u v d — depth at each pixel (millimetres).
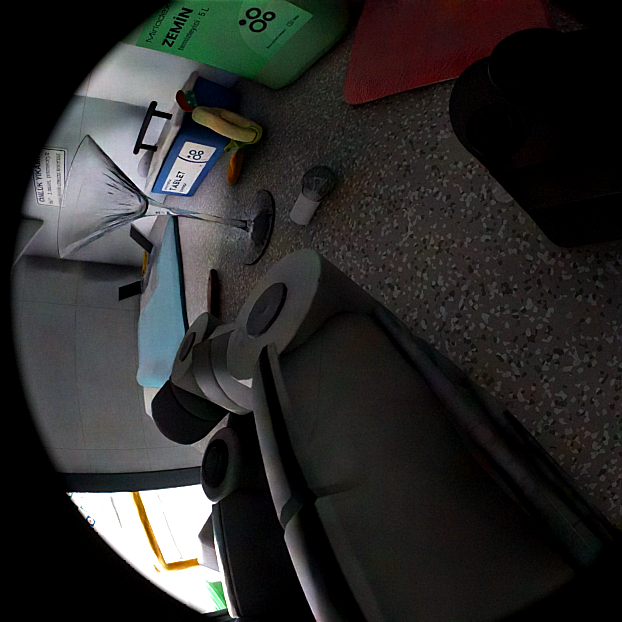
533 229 122
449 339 148
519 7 103
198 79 341
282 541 64
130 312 1103
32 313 721
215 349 56
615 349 94
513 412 122
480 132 53
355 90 190
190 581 1580
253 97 360
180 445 1114
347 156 208
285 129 276
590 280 104
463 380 65
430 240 159
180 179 427
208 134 355
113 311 1041
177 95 233
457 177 149
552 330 114
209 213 406
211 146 376
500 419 54
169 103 443
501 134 50
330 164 220
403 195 173
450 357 147
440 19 143
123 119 427
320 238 220
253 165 316
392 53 171
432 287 157
